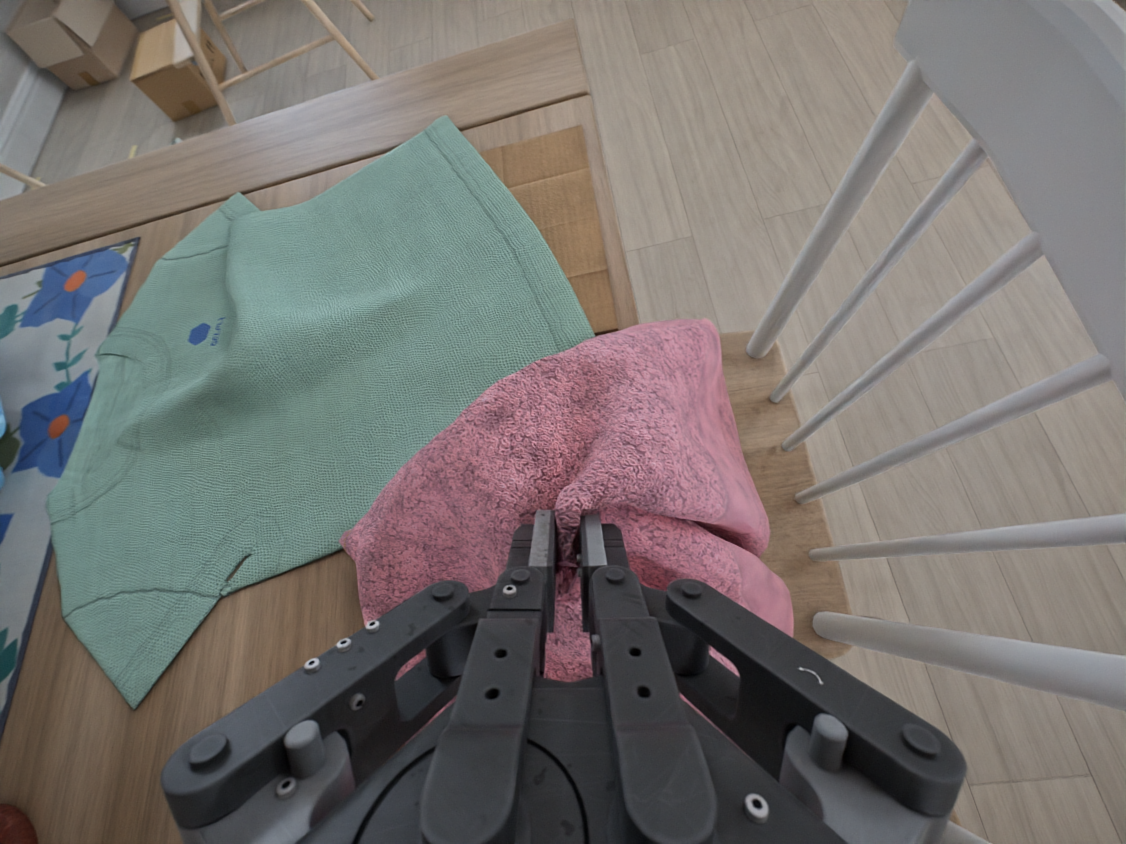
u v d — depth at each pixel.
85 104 2.067
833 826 0.068
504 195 0.319
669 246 1.190
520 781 0.066
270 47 1.918
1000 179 1.074
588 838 0.061
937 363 0.961
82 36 1.950
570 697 0.082
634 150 1.327
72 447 0.325
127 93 2.025
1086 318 0.206
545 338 0.273
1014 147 0.230
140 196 0.415
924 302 1.010
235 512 0.278
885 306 1.024
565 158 0.323
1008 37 0.219
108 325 0.362
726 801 0.065
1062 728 0.731
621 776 0.061
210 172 0.406
